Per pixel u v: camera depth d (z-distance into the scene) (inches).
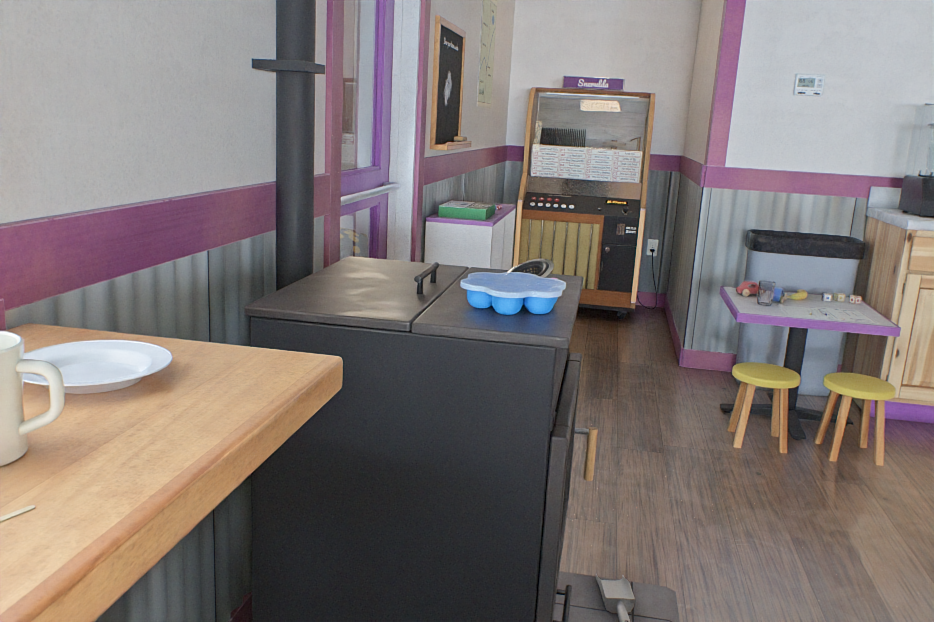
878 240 148.80
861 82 152.27
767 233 159.95
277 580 61.26
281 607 61.74
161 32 53.30
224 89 62.48
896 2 148.30
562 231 203.44
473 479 56.49
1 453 25.48
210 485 26.58
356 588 60.16
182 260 58.24
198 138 59.31
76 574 20.16
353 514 58.82
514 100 221.10
